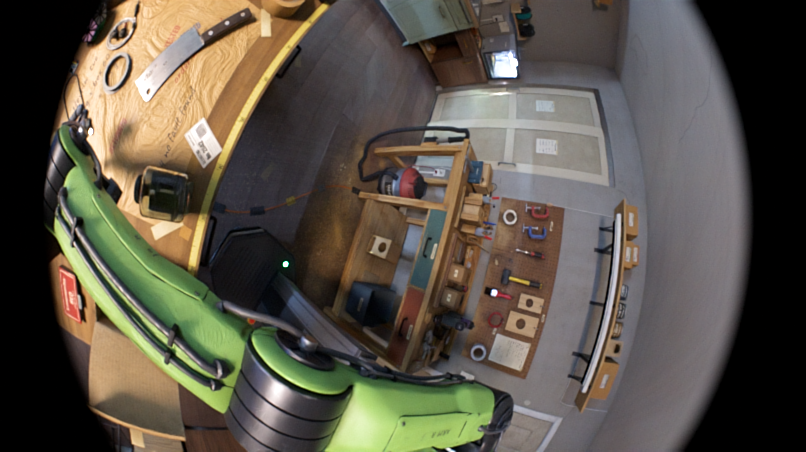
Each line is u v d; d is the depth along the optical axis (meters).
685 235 0.308
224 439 0.597
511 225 1.496
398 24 1.570
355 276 1.561
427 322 1.086
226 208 0.899
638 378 0.403
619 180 1.016
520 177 1.578
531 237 1.344
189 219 0.254
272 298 0.867
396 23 1.580
